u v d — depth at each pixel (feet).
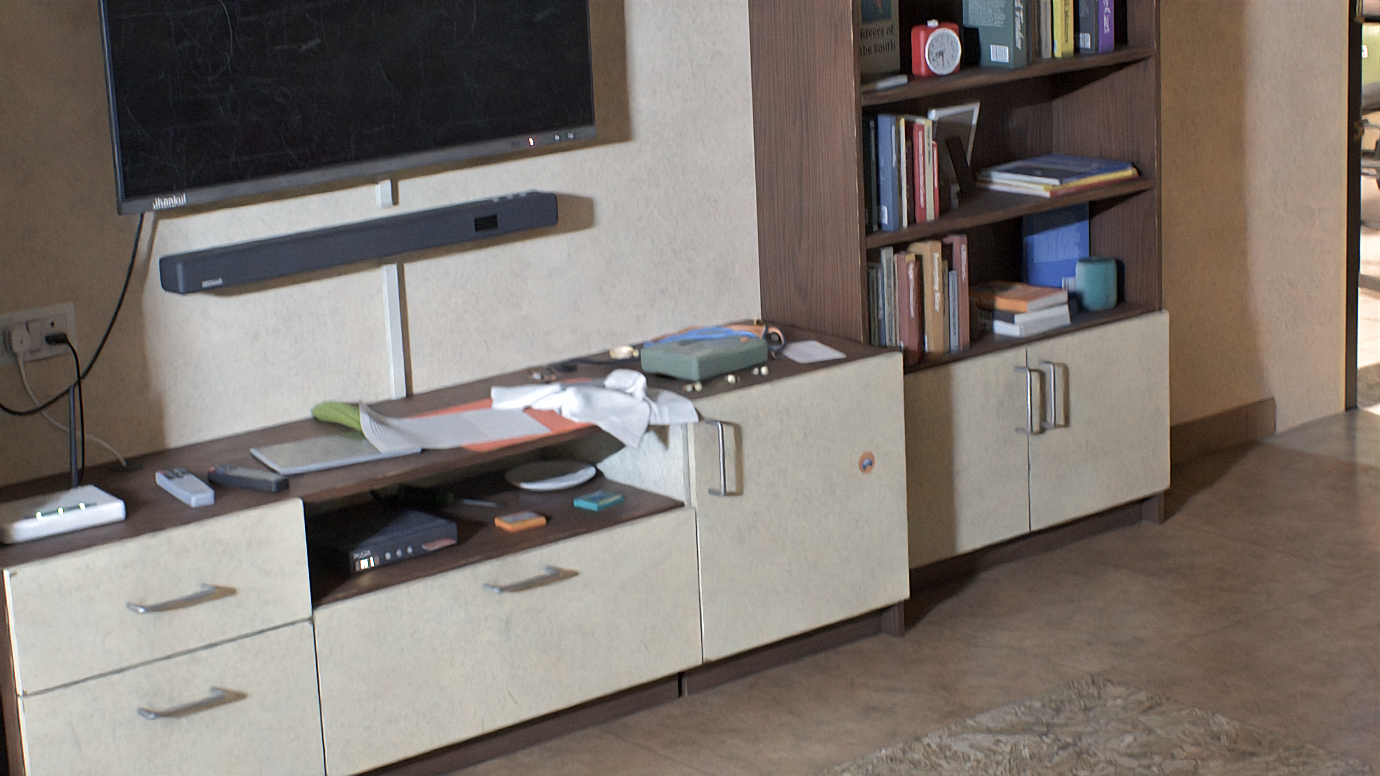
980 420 18.273
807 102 17.571
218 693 14.348
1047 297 18.764
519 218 16.590
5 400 15.049
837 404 16.863
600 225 17.390
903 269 17.817
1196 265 20.978
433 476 16.860
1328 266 21.967
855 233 17.447
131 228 15.360
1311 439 21.634
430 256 16.629
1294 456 21.194
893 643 17.508
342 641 14.875
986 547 18.807
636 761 15.779
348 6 15.629
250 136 15.367
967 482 18.287
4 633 13.747
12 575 13.600
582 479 16.615
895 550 17.366
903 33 18.704
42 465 15.247
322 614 14.768
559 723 16.172
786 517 16.746
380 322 16.480
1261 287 21.494
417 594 15.134
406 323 16.596
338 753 14.972
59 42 14.920
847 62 17.212
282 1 15.360
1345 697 16.239
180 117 15.079
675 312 17.878
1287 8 21.172
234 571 14.387
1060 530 19.243
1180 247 20.833
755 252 18.222
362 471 15.052
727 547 16.487
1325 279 21.969
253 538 14.427
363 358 16.444
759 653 17.073
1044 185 18.591
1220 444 21.439
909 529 18.019
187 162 15.148
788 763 15.645
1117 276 19.518
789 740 15.984
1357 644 17.100
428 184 16.540
